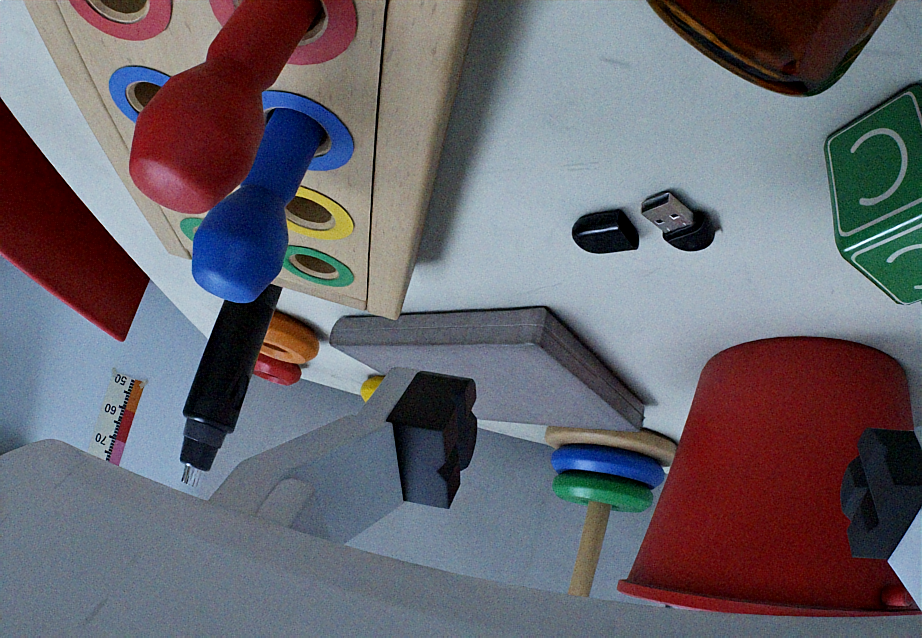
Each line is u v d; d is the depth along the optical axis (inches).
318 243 7.92
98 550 2.09
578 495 17.88
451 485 3.71
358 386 22.27
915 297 4.38
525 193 7.59
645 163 6.29
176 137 2.97
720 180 6.11
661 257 8.11
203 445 10.16
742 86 4.69
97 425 60.32
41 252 13.78
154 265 14.68
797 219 6.22
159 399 62.26
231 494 2.86
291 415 25.78
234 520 2.35
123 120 5.79
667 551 8.90
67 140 8.79
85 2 3.84
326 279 9.15
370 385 19.27
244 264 4.68
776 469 7.98
